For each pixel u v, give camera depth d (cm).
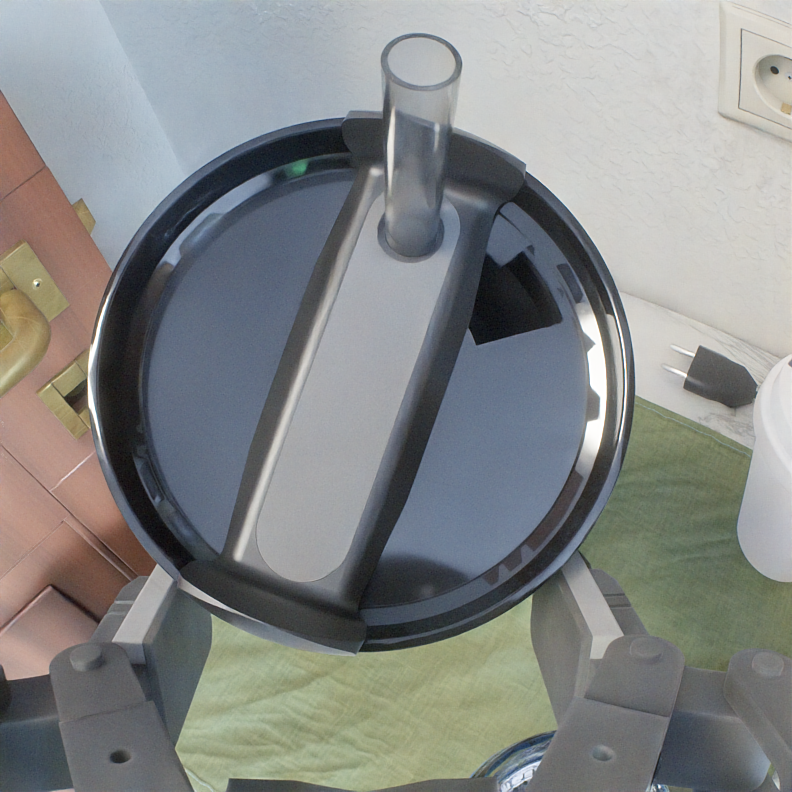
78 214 36.1
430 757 36.6
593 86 35.6
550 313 13.3
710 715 9.1
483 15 35.3
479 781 8.1
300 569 13.1
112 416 13.0
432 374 12.7
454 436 13.1
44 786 10.5
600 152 39.9
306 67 47.6
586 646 10.7
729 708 9.2
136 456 13.6
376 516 12.9
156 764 7.6
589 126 38.6
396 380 12.6
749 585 36.0
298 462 12.9
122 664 10.4
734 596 36.0
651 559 38.3
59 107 53.9
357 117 11.0
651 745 7.3
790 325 40.7
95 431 12.4
